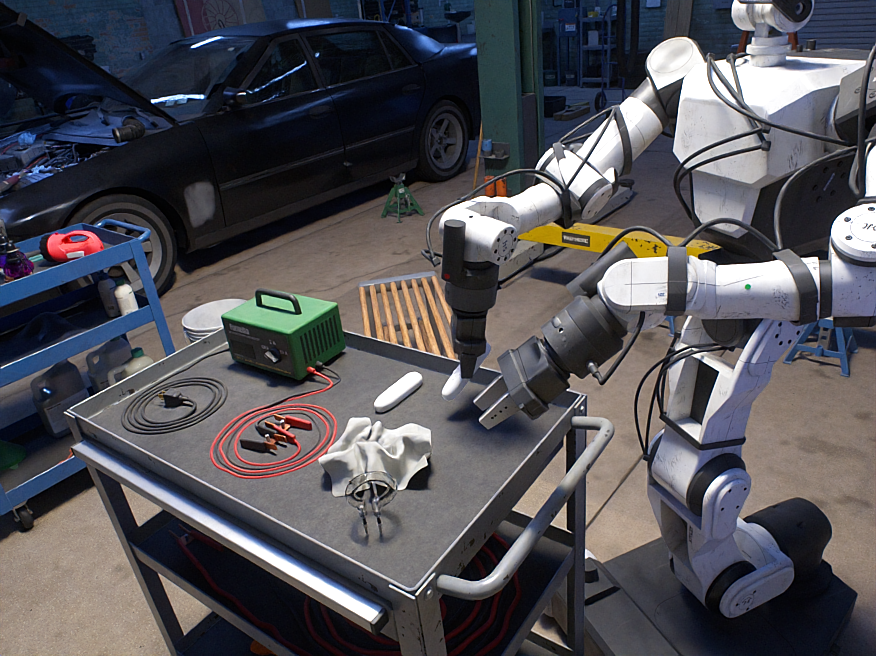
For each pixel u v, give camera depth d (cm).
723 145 100.9
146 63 486.7
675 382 126.8
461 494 100.4
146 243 396.1
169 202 391.3
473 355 110.6
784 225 100.3
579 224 331.3
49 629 188.2
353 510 99.5
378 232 485.0
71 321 249.3
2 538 224.9
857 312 71.5
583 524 128.2
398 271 412.1
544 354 83.8
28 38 374.3
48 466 237.3
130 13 978.2
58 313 255.3
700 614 153.9
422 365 135.7
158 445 119.5
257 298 140.6
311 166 469.5
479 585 80.3
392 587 81.4
